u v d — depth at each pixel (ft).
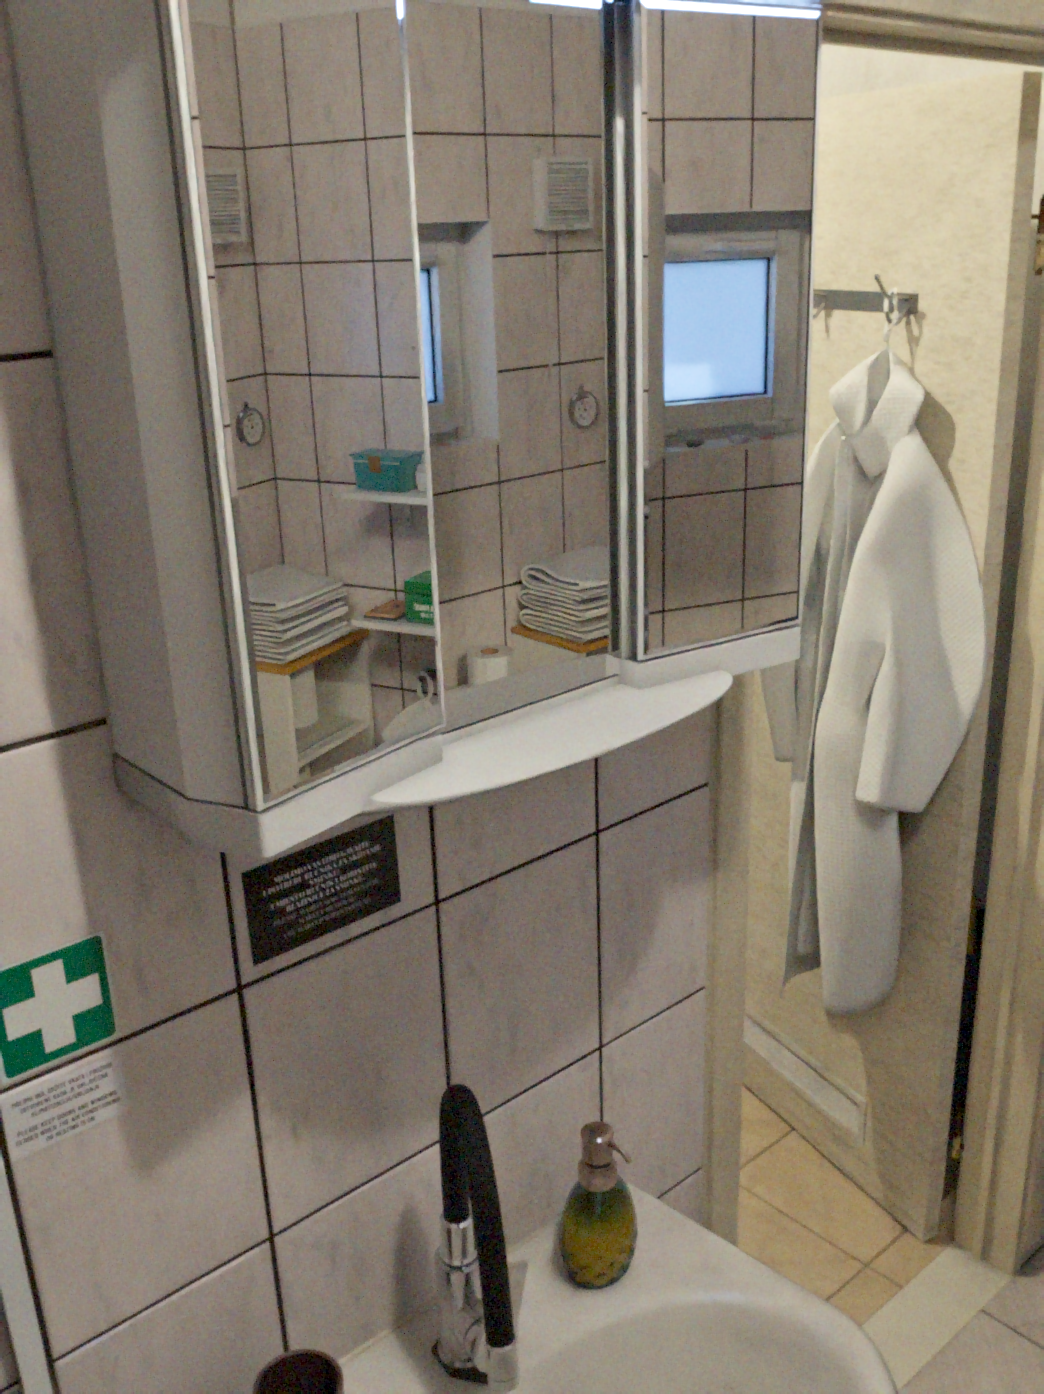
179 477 2.542
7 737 2.904
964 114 6.168
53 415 2.807
